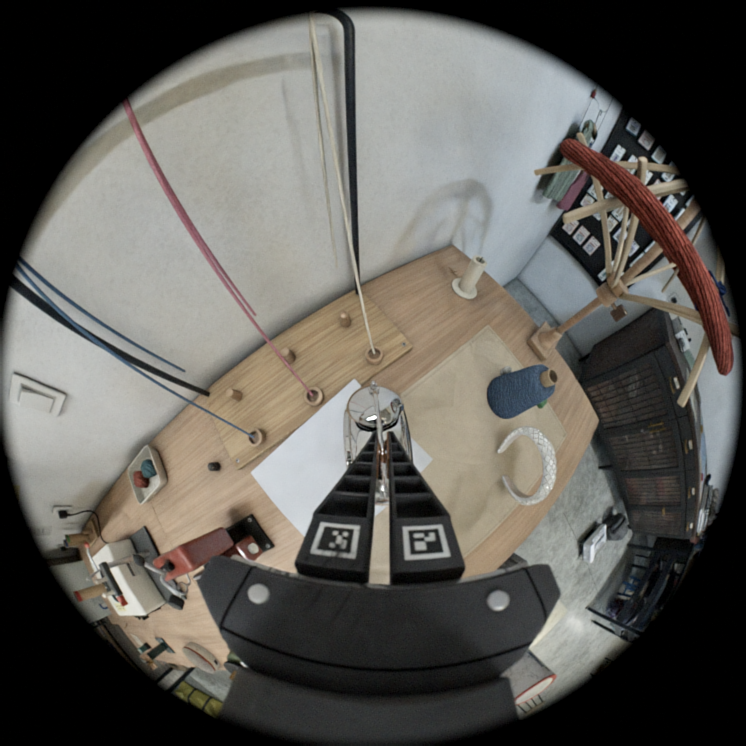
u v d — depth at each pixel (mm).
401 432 178
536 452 363
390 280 487
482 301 478
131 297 147
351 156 168
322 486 345
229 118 69
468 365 420
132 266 123
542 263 1321
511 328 456
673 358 314
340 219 289
